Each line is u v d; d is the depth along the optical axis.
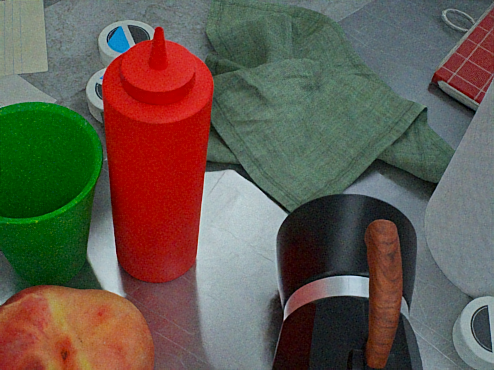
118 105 0.318
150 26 0.562
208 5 0.614
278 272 0.401
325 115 0.533
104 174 0.488
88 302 0.344
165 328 0.421
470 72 0.587
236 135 0.507
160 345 0.413
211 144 0.505
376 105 0.543
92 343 0.329
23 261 0.386
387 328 0.283
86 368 0.326
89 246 0.450
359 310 0.337
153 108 0.318
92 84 0.513
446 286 0.462
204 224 0.472
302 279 0.370
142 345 0.344
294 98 0.513
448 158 0.533
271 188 0.494
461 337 0.422
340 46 0.586
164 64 0.319
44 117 0.387
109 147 0.350
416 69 0.597
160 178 0.349
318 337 0.328
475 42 0.615
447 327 0.442
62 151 0.403
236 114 0.509
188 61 0.326
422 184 0.516
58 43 0.563
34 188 0.425
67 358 0.335
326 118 0.531
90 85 0.513
